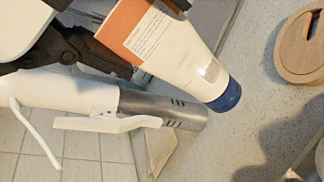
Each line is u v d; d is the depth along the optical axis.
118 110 0.436
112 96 0.429
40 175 0.637
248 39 0.446
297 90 0.339
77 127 0.386
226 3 0.520
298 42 0.330
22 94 0.372
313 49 0.309
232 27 0.493
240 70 0.448
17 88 0.366
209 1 0.580
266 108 0.379
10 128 0.719
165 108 0.468
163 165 0.616
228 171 0.423
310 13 0.328
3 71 0.152
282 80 0.364
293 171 0.287
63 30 0.164
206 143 0.492
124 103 0.437
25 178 0.615
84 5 1.650
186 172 0.533
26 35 0.123
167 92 0.693
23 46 0.125
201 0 0.613
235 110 0.438
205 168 0.479
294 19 0.343
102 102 0.422
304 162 0.282
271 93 0.377
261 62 0.407
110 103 0.427
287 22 0.353
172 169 0.586
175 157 0.585
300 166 0.284
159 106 0.464
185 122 0.489
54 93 0.391
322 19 0.306
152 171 0.662
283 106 0.354
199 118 0.497
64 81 0.401
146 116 0.451
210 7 0.569
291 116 0.339
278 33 0.388
